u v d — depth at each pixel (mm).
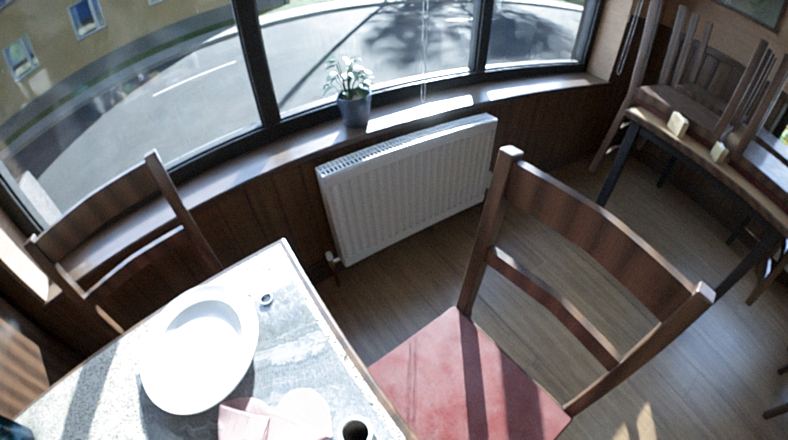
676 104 953
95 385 323
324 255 1287
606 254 445
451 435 603
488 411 634
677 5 1272
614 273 447
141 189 510
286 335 406
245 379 365
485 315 1307
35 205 839
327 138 963
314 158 931
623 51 1397
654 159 2067
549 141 1712
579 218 451
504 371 687
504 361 701
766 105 618
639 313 1346
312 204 1075
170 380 342
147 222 724
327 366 386
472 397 651
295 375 375
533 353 1218
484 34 1127
